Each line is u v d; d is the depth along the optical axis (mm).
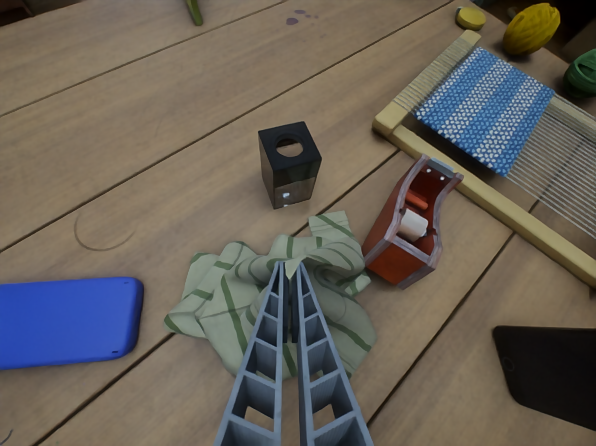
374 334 214
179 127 297
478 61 350
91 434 183
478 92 324
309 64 362
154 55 339
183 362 206
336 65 367
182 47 350
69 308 199
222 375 205
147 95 311
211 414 194
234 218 259
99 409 189
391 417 205
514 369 215
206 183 272
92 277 224
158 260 236
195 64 340
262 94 330
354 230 267
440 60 348
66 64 318
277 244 237
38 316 194
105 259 231
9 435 177
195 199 263
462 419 210
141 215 251
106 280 209
